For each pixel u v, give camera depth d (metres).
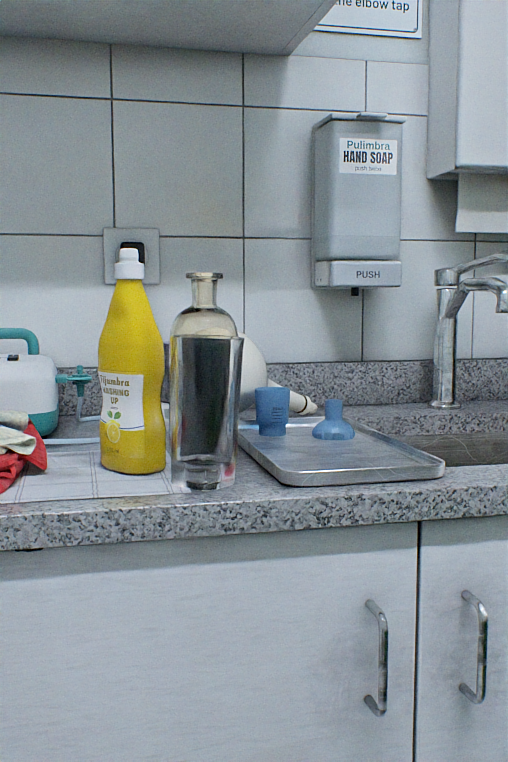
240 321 1.216
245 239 1.203
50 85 1.115
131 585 0.675
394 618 0.736
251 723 0.715
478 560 0.749
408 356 1.286
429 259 1.276
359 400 1.259
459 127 1.143
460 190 1.213
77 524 0.643
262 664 0.710
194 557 0.684
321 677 0.725
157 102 1.153
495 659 0.766
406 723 0.751
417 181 1.256
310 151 1.211
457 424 1.165
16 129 1.112
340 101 1.213
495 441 1.182
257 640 0.707
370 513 0.701
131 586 0.675
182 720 0.699
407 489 0.712
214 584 0.691
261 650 0.709
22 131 1.114
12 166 1.116
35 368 0.946
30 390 0.937
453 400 1.219
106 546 0.666
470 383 1.300
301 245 1.225
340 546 0.715
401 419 1.144
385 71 1.224
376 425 1.136
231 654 0.703
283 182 1.207
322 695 0.728
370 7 1.207
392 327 1.274
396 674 0.743
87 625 0.670
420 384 1.280
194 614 0.690
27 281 1.138
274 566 0.702
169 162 1.165
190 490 0.710
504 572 0.757
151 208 1.166
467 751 0.770
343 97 1.213
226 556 0.691
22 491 0.702
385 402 1.270
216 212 1.189
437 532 0.736
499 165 1.162
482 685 0.720
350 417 1.133
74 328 1.160
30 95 1.113
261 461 0.801
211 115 1.171
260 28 1.066
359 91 1.218
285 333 1.235
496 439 1.182
